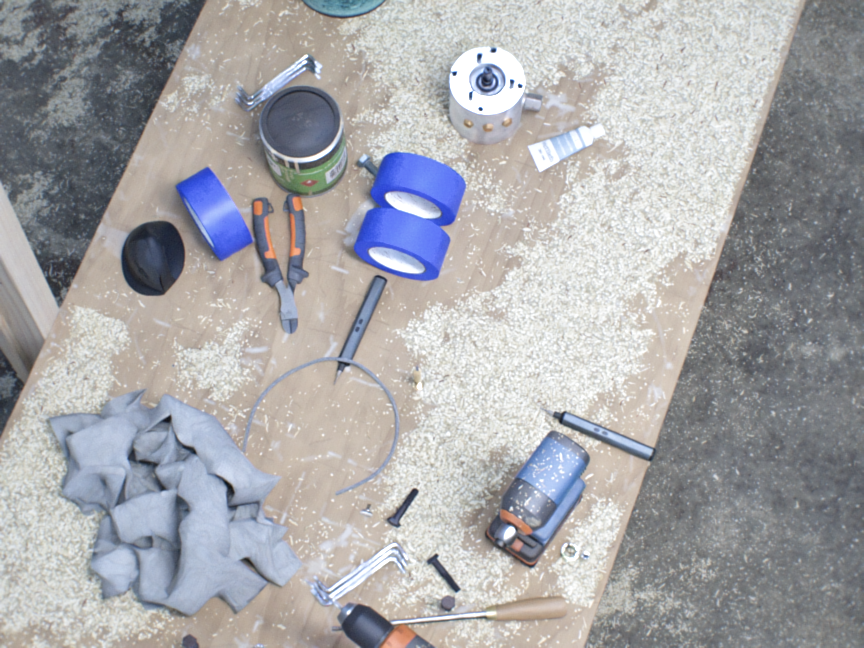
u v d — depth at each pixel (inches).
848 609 113.23
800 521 115.28
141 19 128.60
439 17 89.60
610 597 113.79
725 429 117.50
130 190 86.58
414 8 89.79
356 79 88.46
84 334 84.04
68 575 80.11
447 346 83.56
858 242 121.91
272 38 89.33
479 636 78.92
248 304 84.47
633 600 113.65
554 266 84.79
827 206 122.86
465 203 86.09
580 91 88.07
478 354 83.36
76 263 122.19
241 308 84.41
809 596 113.57
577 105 87.81
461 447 81.89
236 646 78.92
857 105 125.50
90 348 83.74
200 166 86.96
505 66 84.06
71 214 123.45
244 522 79.65
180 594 76.94
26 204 123.77
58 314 84.44
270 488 80.43
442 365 83.21
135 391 81.79
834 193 123.19
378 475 81.54
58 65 127.48
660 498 115.97
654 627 113.07
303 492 81.31
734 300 120.59
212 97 88.20
